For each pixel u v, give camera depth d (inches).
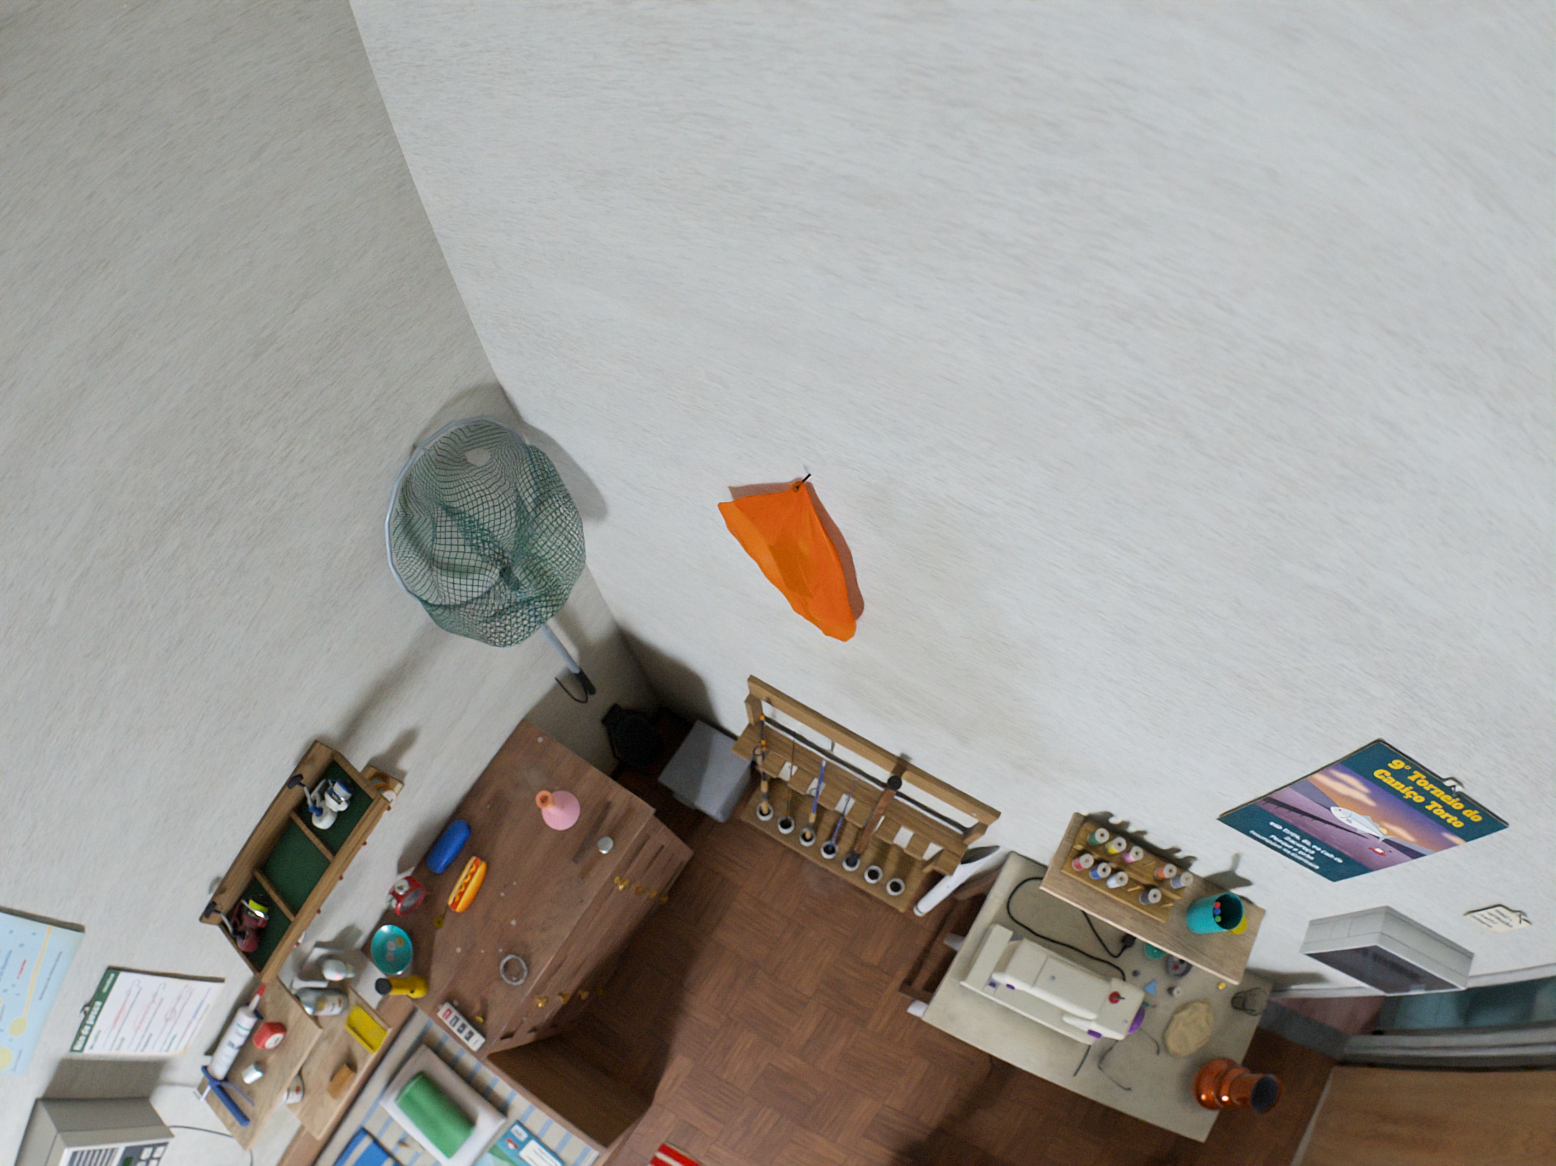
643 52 18.34
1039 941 62.08
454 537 48.59
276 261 25.69
